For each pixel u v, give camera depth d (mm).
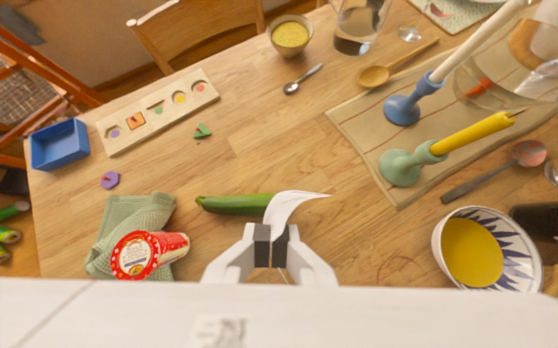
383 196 367
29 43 1020
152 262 247
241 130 425
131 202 382
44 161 419
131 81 1442
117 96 1404
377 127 412
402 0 529
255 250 90
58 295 51
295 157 400
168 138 427
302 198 144
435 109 419
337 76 459
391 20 508
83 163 417
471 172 374
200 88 461
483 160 380
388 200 365
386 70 443
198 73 469
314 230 354
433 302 52
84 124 443
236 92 458
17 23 933
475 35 249
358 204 365
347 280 326
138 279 242
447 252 305
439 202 359
